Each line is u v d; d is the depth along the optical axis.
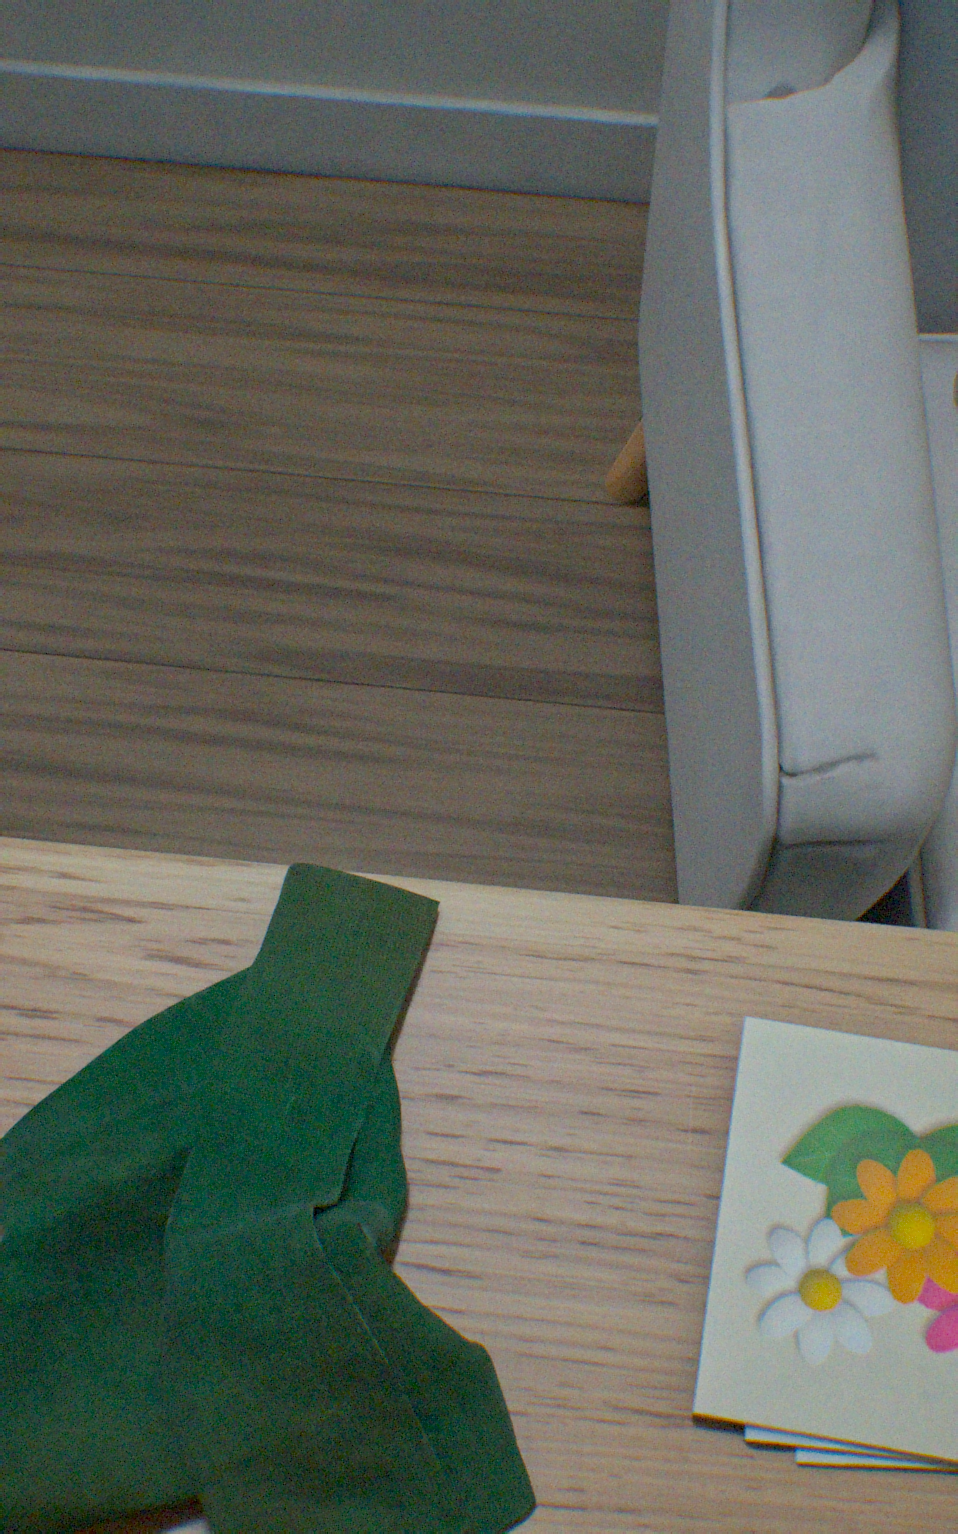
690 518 1.188
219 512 1.670
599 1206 0.556
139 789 1.564
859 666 0.929
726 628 1.048
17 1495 0.505
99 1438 0.515
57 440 1.700
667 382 1.290
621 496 1.665
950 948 0.588
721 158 1.056
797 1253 0.544
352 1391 0.513
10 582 1.641
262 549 1.656
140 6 1.686
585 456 1.695
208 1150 0.543
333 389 1.723
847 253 1.031
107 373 1.729
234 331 1.748
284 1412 0.514
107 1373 0.526
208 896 0.593
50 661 1.611
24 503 1.673
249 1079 0.554
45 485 1.681
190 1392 0.515
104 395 1.719
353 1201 0.545
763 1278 0.541
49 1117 0.558
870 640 0.935
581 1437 0.530
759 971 0.584
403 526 1.666
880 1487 0.525
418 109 1.736
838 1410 0.527
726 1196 0.550
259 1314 0.513
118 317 1.754
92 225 1.796
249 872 0.597
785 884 0.980
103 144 1.812
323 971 0.573
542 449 1.698
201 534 1.661
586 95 1.721
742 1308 0.538
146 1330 0.532
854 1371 0.531
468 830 1.551
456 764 1.574
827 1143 0.556
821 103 1.062
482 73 1.711
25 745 1.580
